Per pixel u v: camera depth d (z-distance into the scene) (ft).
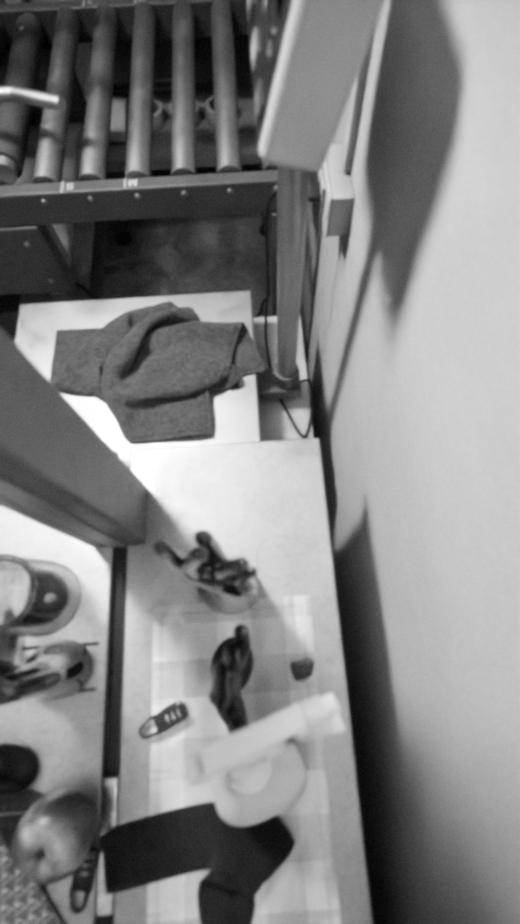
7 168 3.022
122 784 1.651
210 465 2.063
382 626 2.259
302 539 1.946
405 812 2.055
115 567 1.949
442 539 1.393
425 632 1.610
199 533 1.253
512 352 0.941
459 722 1.355
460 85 1.088
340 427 3.097
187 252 5.619
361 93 1.938
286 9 1.054
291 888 1.543
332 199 2.234
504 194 0.932
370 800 2.911
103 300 3.263
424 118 1.317
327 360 3.481
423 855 1.819
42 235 3.181
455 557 1.303
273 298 3.921
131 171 2.926
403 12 1.426
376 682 2.488
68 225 3.887
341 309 2.778
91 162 2.950
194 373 2.901
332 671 1.772
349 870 1.561
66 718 1.724
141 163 2.954
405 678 1.907
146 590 1.881
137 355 2.989
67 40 3.400
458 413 1.220
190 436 2.871
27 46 3.383
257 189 2.966
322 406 3.945
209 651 1.797
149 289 5.434
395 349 1.741
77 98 4.131
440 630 1.461
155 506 2.001
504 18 0.892
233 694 1.501
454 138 1.137
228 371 2.929
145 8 3.504
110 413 2.960
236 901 1.527
